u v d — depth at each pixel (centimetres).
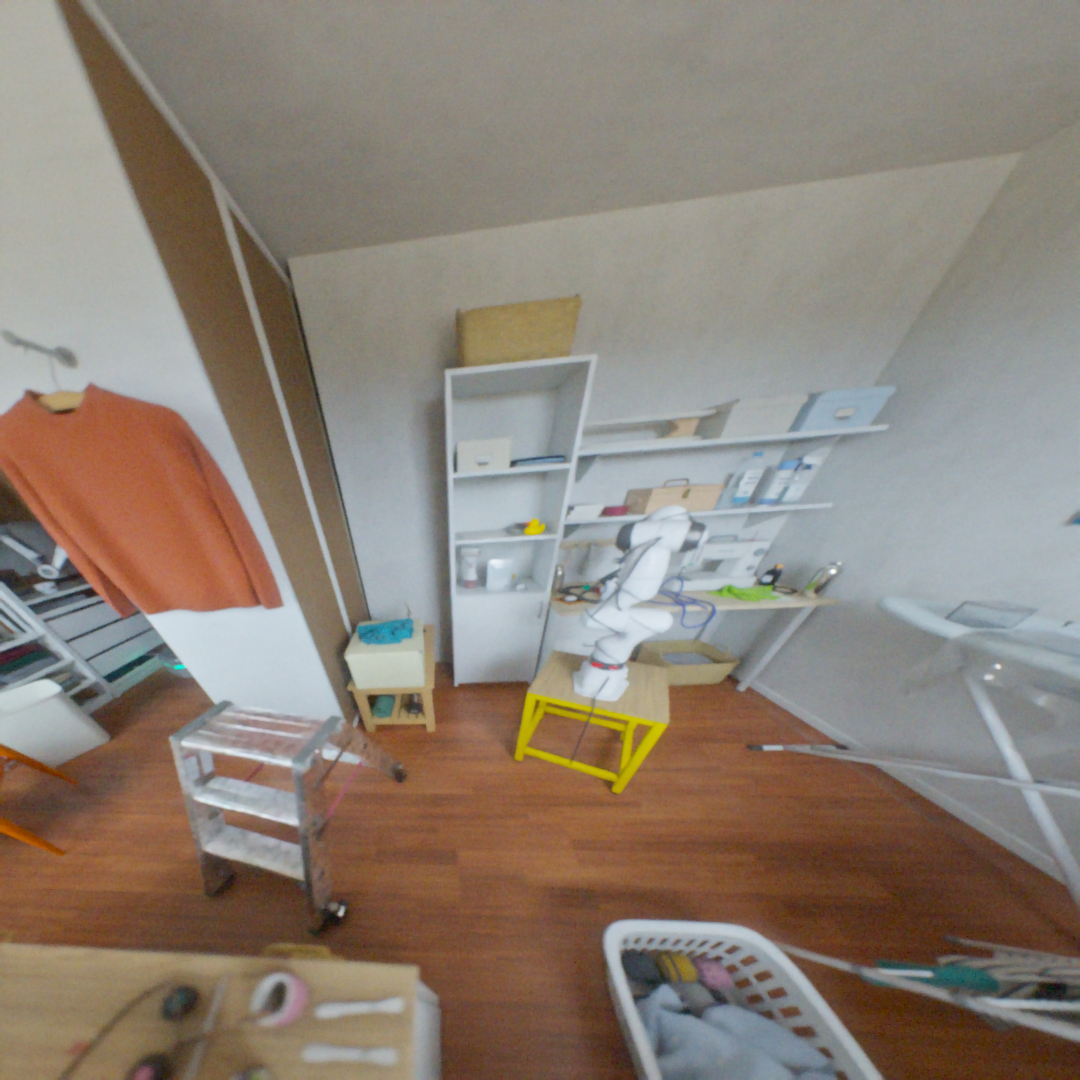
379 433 152.4
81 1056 37.7
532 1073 72.6
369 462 160.6
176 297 67.8
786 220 107.6
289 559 112.5
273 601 100.4
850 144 91.2
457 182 93.6
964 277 109.4
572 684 122.8
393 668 141.7
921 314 119.4
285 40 62.0
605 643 110.8
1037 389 97.4
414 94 72.0
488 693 206.1
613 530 177.2
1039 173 95.2
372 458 159.4
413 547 188.8
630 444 135.3
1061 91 81.6
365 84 69.6
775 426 127.3
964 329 110.0
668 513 93.6
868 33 67.5
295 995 38.2
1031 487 99.2
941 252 110.5
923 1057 70.9
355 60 65.7
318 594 137.2
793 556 167.0
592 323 125.4
